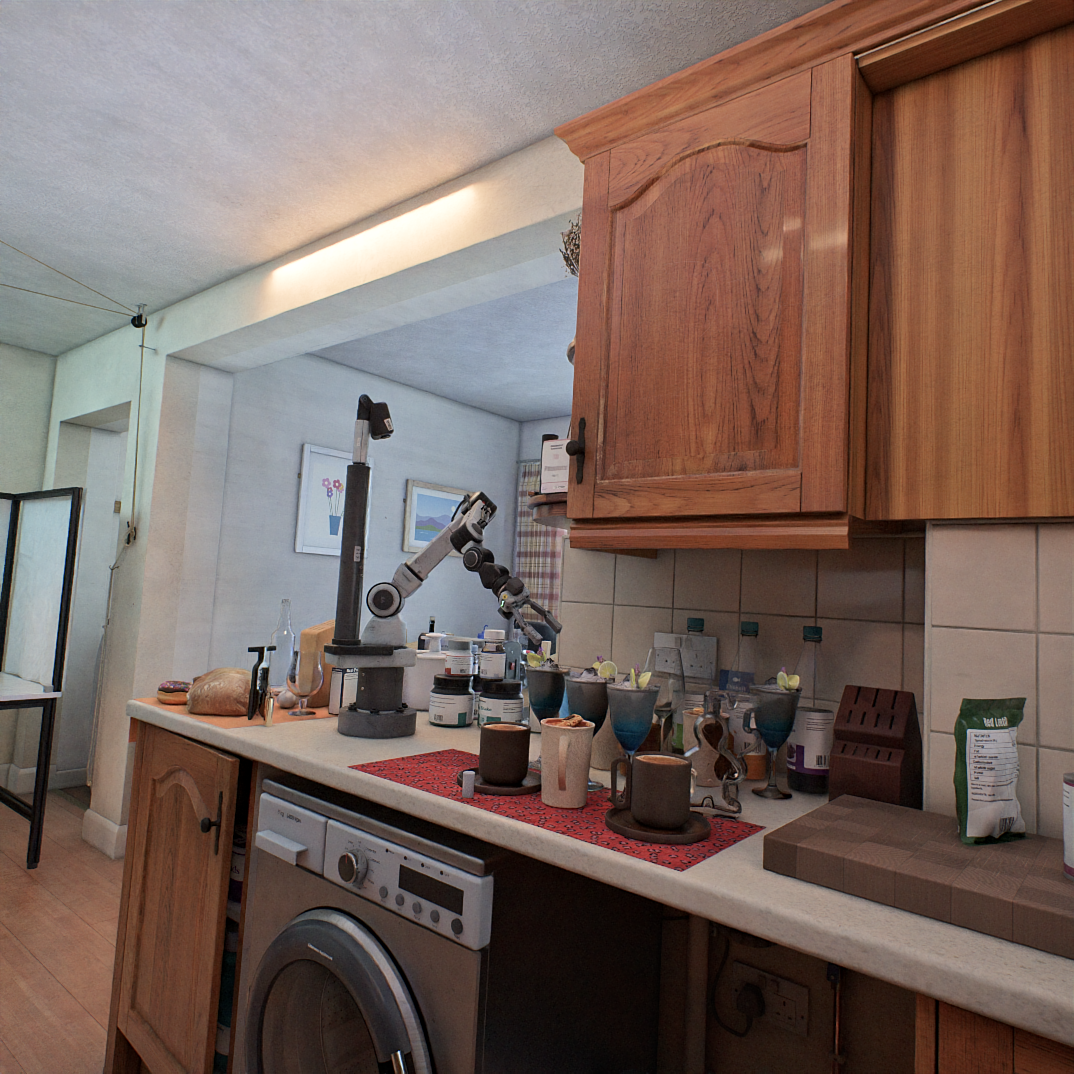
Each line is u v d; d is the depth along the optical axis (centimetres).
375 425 159.6
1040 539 103.0
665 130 134.9
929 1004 72.2
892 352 115.7
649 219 135.5
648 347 132.9
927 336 112.7
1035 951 73.2
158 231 266.9
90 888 288.5
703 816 112.8
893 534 134.0
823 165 115.4
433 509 467.9
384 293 253.3
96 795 339.4
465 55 170.5
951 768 107.0
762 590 148.6
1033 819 100.4
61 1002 211.9
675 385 128.6
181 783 166.1
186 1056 151.7
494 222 209.6
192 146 212.7
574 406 142.0
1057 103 104.9
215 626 359.5
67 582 314.0
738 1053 143.4
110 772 332.4
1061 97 104.6
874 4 110.9
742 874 89.7
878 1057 128.1
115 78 185.1
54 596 330.1
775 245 119.3
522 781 125.5
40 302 345.5
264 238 267.9
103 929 256.2
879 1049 128.1
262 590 378.7
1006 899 75.6
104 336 388.7
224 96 189.8
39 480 425.1
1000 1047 68.3
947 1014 71.2
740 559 152.3
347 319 280.3
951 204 112.4
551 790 113.4
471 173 217.8
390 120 195.8
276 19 162.7
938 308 112.1
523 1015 113.7
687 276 129.2
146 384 349.0
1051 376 102.1
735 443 120.4
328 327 290.2
